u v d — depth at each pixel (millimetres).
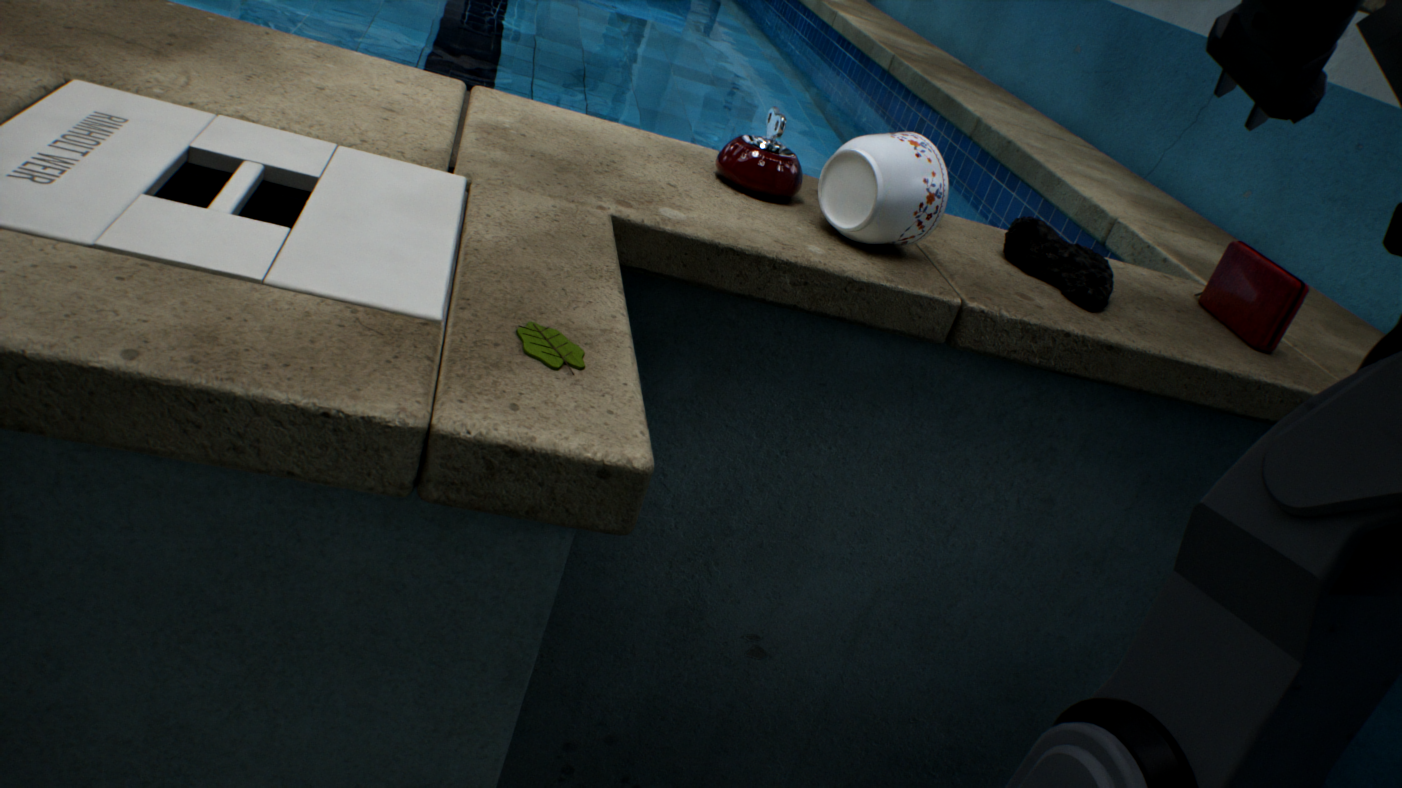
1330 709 700
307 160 769
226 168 738
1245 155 1722
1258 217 1666
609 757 1199
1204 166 1811
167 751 623
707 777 1235
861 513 1085
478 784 668
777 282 925
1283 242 1606
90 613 572
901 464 1063
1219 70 1824
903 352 1004
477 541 583
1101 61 2175
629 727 1182
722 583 1104
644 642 1128
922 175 964
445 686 628
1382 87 1489
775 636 1148
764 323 970
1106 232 1568
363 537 572
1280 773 718
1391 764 1275
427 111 961
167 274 563
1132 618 1204
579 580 1079
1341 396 617
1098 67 2181
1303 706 687
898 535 1105
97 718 606
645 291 941
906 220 969
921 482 1077
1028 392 1043
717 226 924
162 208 632
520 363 595
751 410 1012
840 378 1008
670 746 1204
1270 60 974
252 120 810
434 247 702
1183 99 1900
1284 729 692
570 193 882
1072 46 2293
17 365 477
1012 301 999
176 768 630
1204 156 1816
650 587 1095
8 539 545
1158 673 757
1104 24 2192
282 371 515
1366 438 602
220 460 512
